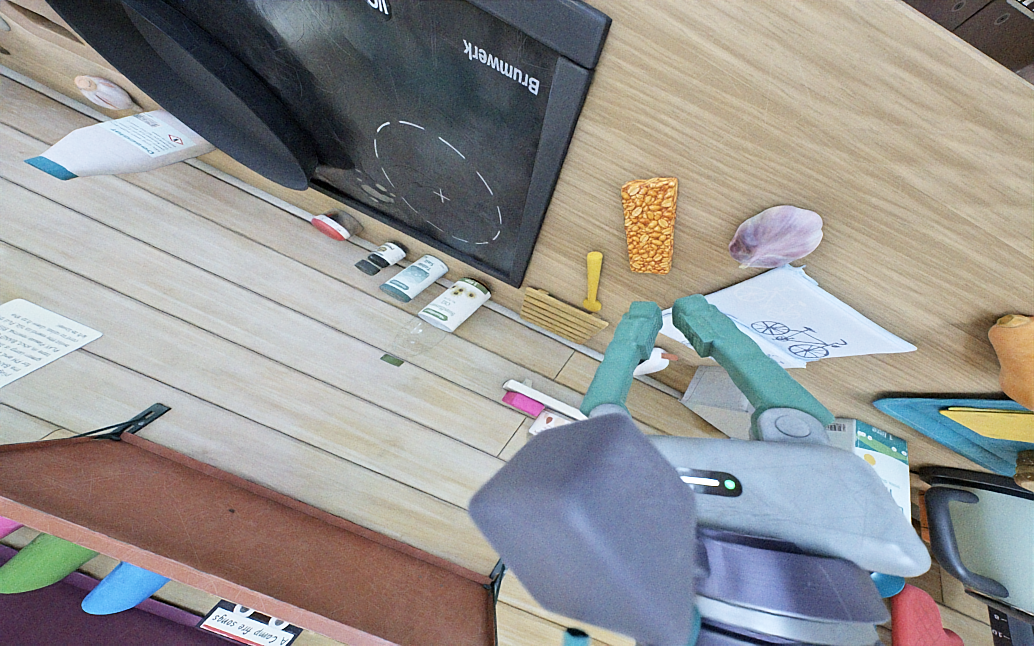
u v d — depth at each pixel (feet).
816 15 0.379
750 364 0.371
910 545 0.189
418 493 1.502
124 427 1.291
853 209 0.569
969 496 1.323
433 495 1.522
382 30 0.622
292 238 1.881
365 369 1.676
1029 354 0.599
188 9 0.788
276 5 0.671
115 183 1.725
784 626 0.170
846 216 0.586
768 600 0.171
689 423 2.118
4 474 0.893
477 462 1.633
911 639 1.641
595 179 0.756
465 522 1.503
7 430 1.205
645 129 0.594
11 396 1.250
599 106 0.590
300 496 1.370
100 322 1.435
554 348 2.071
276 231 1.872
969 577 1.151
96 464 1.081
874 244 0.613
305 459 1.432
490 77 0.618
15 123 1.712
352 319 1.772
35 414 1.247
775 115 0.488
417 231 1.481
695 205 0.704
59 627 0.951
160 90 1.086
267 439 1.424
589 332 1.695
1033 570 1.122
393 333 1.804
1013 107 0.381
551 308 1.597
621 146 0.647
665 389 2.159
